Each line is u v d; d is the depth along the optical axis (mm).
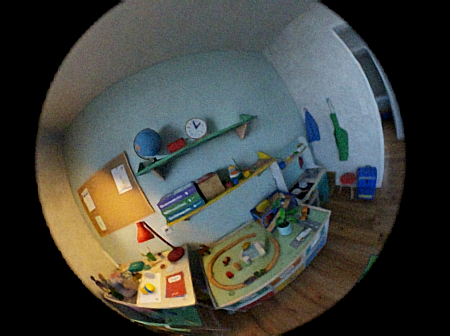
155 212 776
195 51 900
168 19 341
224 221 945
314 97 1027
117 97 685
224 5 324
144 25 282
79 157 522
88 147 577
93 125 597
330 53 440
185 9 292
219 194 759
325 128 1090
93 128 598
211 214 915
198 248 856
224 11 405
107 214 605
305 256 460
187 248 751
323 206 994
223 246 829
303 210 685
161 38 521
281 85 1285
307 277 395
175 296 265
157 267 540
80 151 529
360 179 599
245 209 1012
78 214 409
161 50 667
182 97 885
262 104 1135
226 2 285
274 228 745
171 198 643
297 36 614
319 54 578
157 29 397
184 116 886
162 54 726
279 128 1189
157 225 769
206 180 746
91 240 403
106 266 343
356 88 413
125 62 530
